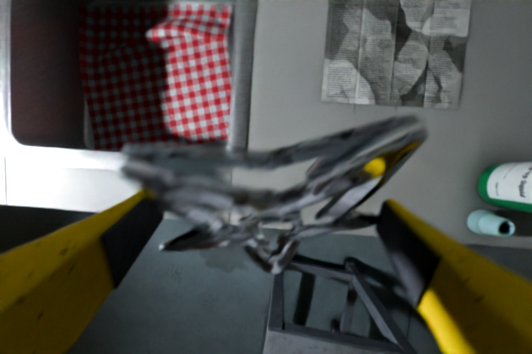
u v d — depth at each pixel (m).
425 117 0.389
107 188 0.440
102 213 0.074
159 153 0.050
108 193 0.441
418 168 0.396
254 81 0.405
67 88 0.557
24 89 0.466
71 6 0.549
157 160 0.053
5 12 0.427
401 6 0.378
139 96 0.599
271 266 0.109
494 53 0.374
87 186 0.443
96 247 0.063
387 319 0.777
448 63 0.379
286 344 0.634
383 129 0.052
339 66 0.392
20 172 0.451
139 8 0.581
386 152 0.051
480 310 0.051
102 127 0.612
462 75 0.379
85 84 0.599
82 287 0.059
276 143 0.411
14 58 0.444
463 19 0.372
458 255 0.063
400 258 0.081
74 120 0.583
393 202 0.093
